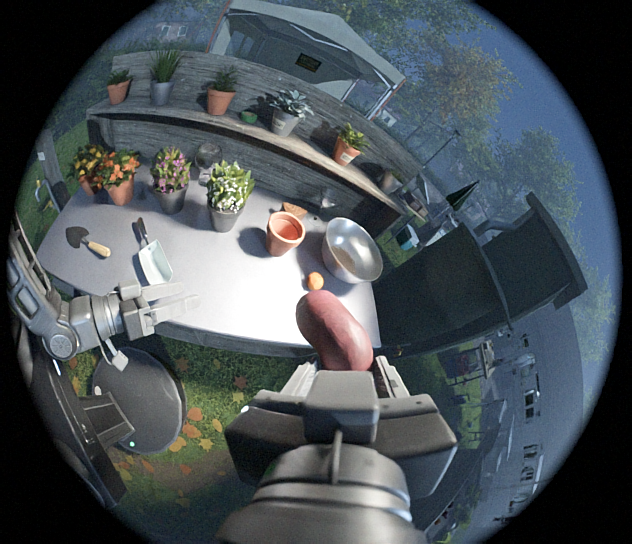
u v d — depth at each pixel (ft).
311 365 0.570
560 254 1.307
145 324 0.618
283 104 1.195
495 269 2.999
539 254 1.906
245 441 0.187
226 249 1.681
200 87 1.043
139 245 1.182
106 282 0.876
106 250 0.876
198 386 2.880
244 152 1.874
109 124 0.793
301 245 2.220
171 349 2.913
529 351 15.054
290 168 2.140
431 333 3.026
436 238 9.486
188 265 1.404
